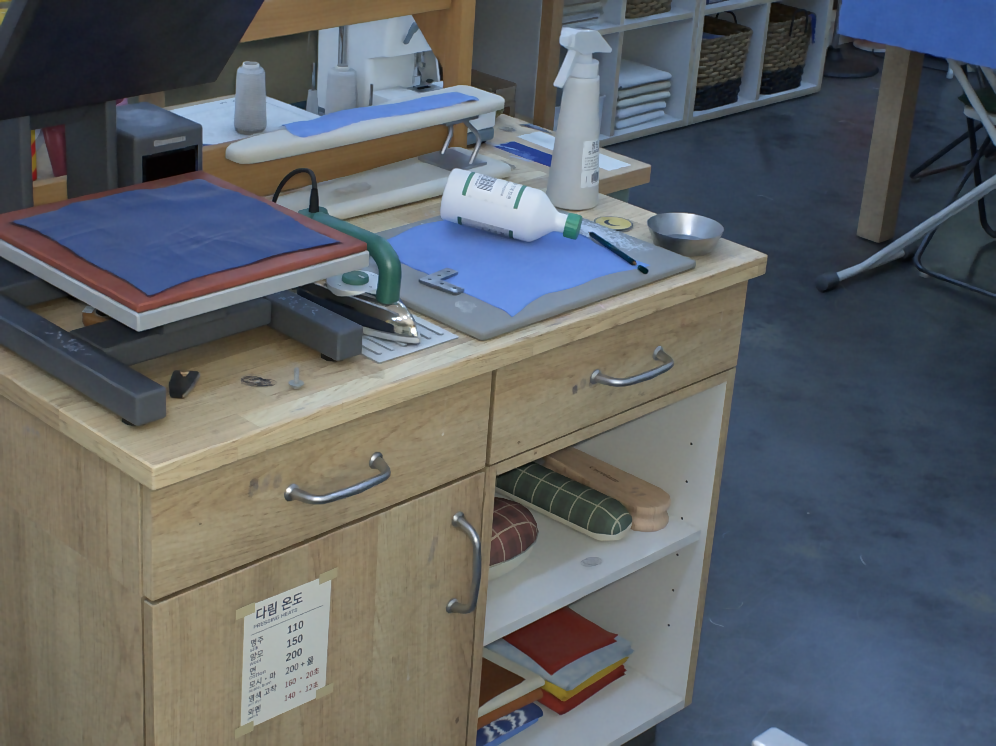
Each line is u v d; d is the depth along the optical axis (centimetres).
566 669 281.6
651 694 287.9
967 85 453.4
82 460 199.2
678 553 280.4
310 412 201.4
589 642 288.1
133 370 197.5
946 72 704.3
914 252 508.6
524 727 275.9
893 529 365.3
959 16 430.7
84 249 200.2
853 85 677.5
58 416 198.5
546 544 268.4
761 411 412.1
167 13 201.1
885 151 509.4
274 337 219.2
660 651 288.8
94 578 204.1
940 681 316.3
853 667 318.5
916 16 438.8
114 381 194.8
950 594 343.5
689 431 272.3
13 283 217.5
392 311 218.8
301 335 215.4
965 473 390.3
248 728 214.7
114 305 190.2
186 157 228.3
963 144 616.4
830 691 311.2
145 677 201.9
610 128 585.0
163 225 208.6
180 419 197.5
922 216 544.5
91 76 204.0
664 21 586.1
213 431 195.5
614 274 242.4
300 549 210.7
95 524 200.8
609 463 286.1
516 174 282.0
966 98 489.0
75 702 215.1
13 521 214.6
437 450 222.3
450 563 231.9
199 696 206.9
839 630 329.3
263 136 248.8
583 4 559.2
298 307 216.5
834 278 482.5
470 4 284.4
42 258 198.7
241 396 203.8
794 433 402.7
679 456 275.0
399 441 216.7
